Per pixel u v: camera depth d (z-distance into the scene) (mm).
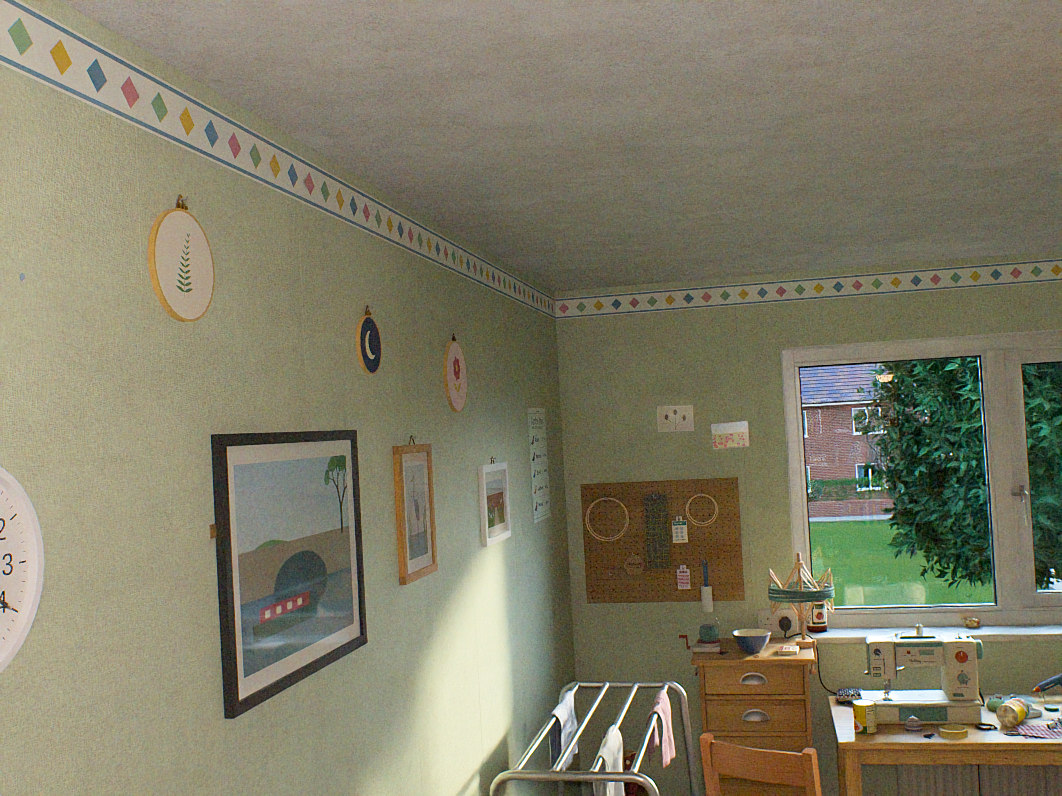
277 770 1770
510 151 2175
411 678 2445
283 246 1918
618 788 2818
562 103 1871
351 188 2262
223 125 1722
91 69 1378
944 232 3470
